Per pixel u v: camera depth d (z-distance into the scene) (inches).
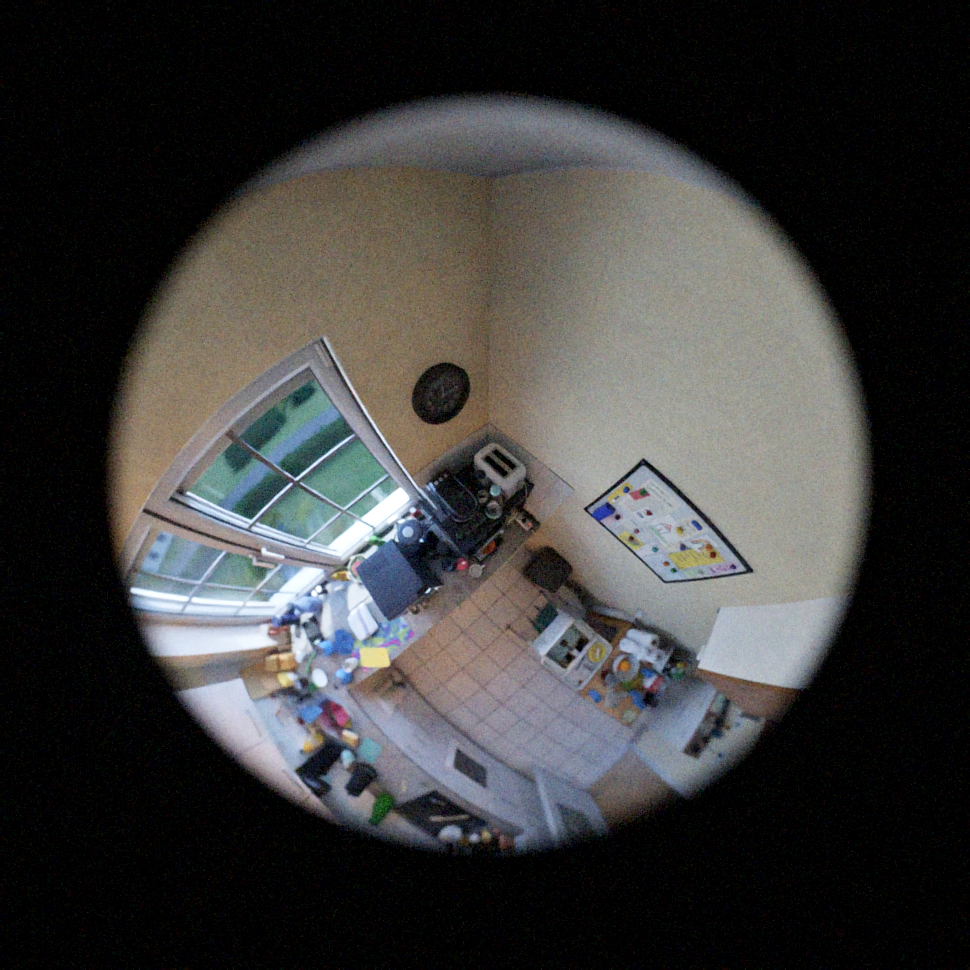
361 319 12.65
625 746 28.97
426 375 21.70
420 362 20.73
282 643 29.24
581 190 5.43
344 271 8.62
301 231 4.23
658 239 5.49
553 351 19.83
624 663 33.28
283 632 31.83
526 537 53.11
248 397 11.89
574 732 38.22
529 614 68.46
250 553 19.73
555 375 22.00
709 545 15.77
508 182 7.08
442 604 43.44
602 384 18.10
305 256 5.80
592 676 35.06
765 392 5.95
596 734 36.00
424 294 14.80
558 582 53.89
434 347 20.55
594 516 31.62
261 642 22.85
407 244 9.86
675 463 16.17
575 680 35.51
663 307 8.96
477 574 47.60
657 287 8.22
